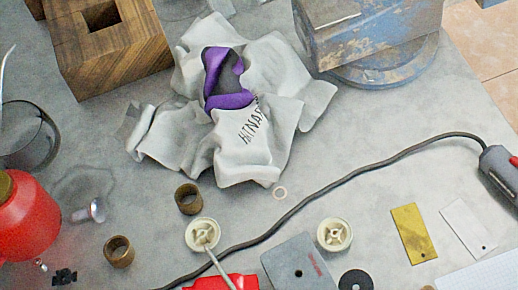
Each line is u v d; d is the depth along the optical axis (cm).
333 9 87.5
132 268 78.0
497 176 79.9
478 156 85.1
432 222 79.8
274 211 81.7
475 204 81.0
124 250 79.4
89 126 90.9
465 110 89.6
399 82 91.6
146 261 78.4
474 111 89.4
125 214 82.3
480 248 77.2
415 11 88.9
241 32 100.3
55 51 90.0
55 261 78.9
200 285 73.8
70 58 89.1
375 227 79.7
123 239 78.0
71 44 90.6
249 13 102.7
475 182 82.8
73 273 77.8
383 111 90.1
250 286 73.6
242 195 83.2
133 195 83.9
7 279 77.8
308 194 82.9
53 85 95.6
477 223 79.1
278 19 101.6
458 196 81.8
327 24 85.9
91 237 80.6
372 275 76.1
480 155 82.5
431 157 85.3
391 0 87.2
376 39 89.9
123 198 83.7
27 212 74.9
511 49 202.9
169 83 94.9
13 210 74.1
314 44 86.1
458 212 80.1
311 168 85.2
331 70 93.0
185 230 78.7
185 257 78.5
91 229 81.3
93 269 78.1
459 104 90.3
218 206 82.4
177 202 80.2
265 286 75.9
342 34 86.3
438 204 81.2
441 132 87.6
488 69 198.6
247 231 80.2
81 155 88.0
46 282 77.4
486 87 194.5
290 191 83.3
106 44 90.3
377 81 91.2
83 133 90.2
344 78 92.1
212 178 84.9
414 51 92.2
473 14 212.6
